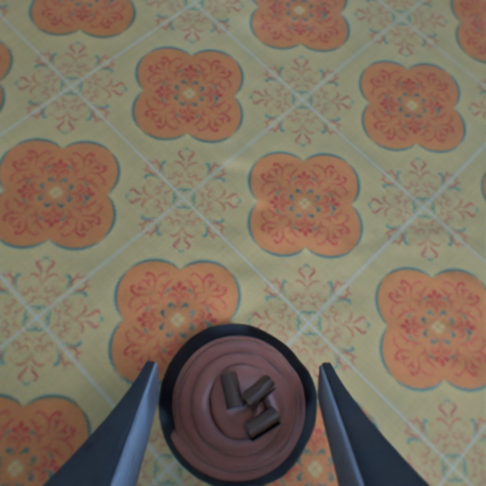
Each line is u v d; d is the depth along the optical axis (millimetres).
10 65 255
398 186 251
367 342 224
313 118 260
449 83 275
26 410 203
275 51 272
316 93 266
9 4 268
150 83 259
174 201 238
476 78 278
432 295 234
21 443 199
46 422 202
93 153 243
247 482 168
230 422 152
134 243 230
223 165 247
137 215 234
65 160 240
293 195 245
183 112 255
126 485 126
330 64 272
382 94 269
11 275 220
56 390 206
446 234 245
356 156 255
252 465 161
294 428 165
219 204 240
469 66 280
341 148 256
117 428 134
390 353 223
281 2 284
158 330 218
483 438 214
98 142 245
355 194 248
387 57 277
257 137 254
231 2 281
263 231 237
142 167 243
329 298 229
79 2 272
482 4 297
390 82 272
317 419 211
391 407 215
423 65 278
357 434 132
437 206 249
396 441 211
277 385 163
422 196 251
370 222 243
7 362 208
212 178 244
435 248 242
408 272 237
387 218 245
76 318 216
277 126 257
